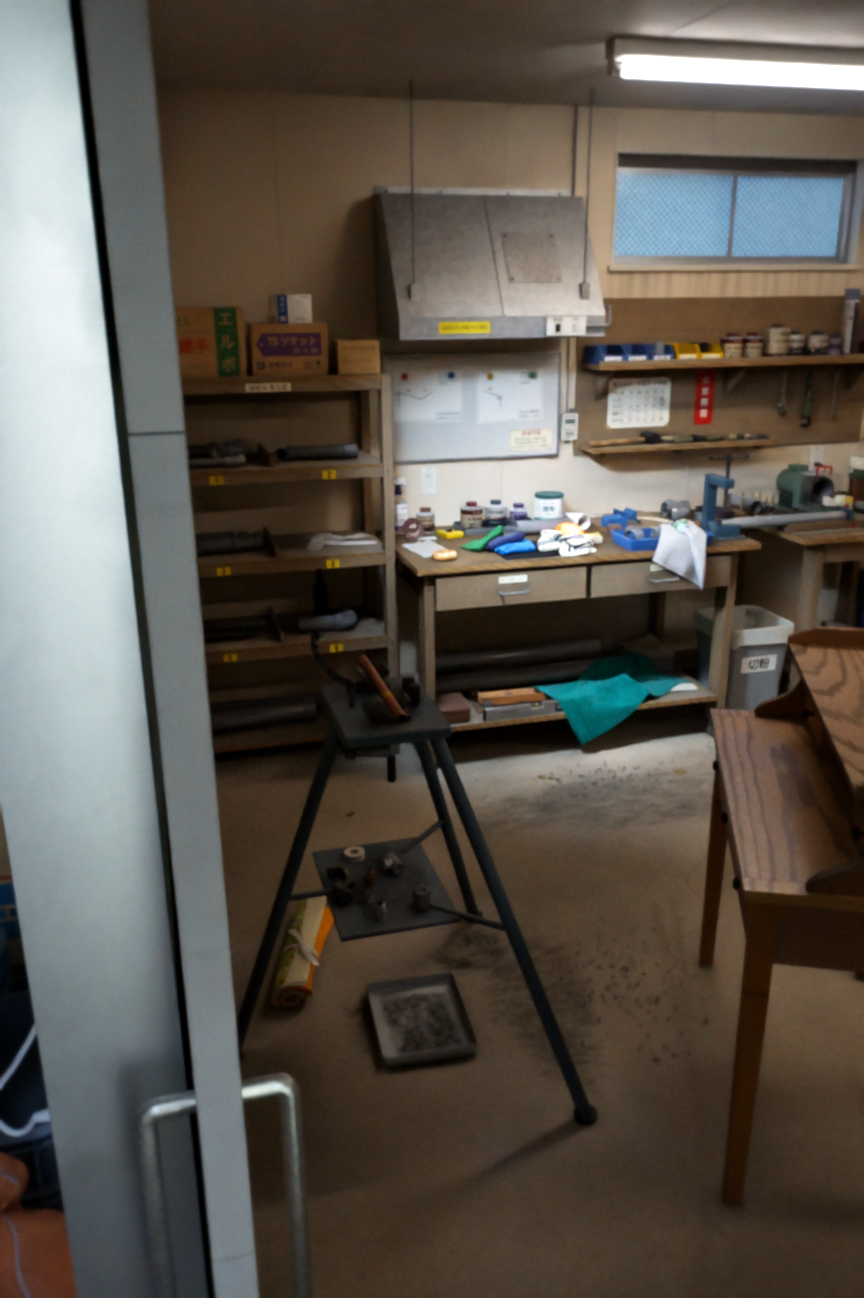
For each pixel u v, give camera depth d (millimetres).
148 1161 852
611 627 4888
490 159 4086
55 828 793
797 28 2982
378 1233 2086
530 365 4378
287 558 3908
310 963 2834
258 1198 2170
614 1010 2731
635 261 4437
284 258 3992
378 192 4005
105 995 849
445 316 3842
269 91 3792
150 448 621
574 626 4833
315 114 3867
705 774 4081
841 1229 2089
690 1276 1991
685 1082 2479
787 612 5134
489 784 4010
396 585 4403
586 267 4034
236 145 3827
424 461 4377
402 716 2210
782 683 4578
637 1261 2022
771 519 4283
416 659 4665
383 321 4041
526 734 4470
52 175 659
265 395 4107
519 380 4384
